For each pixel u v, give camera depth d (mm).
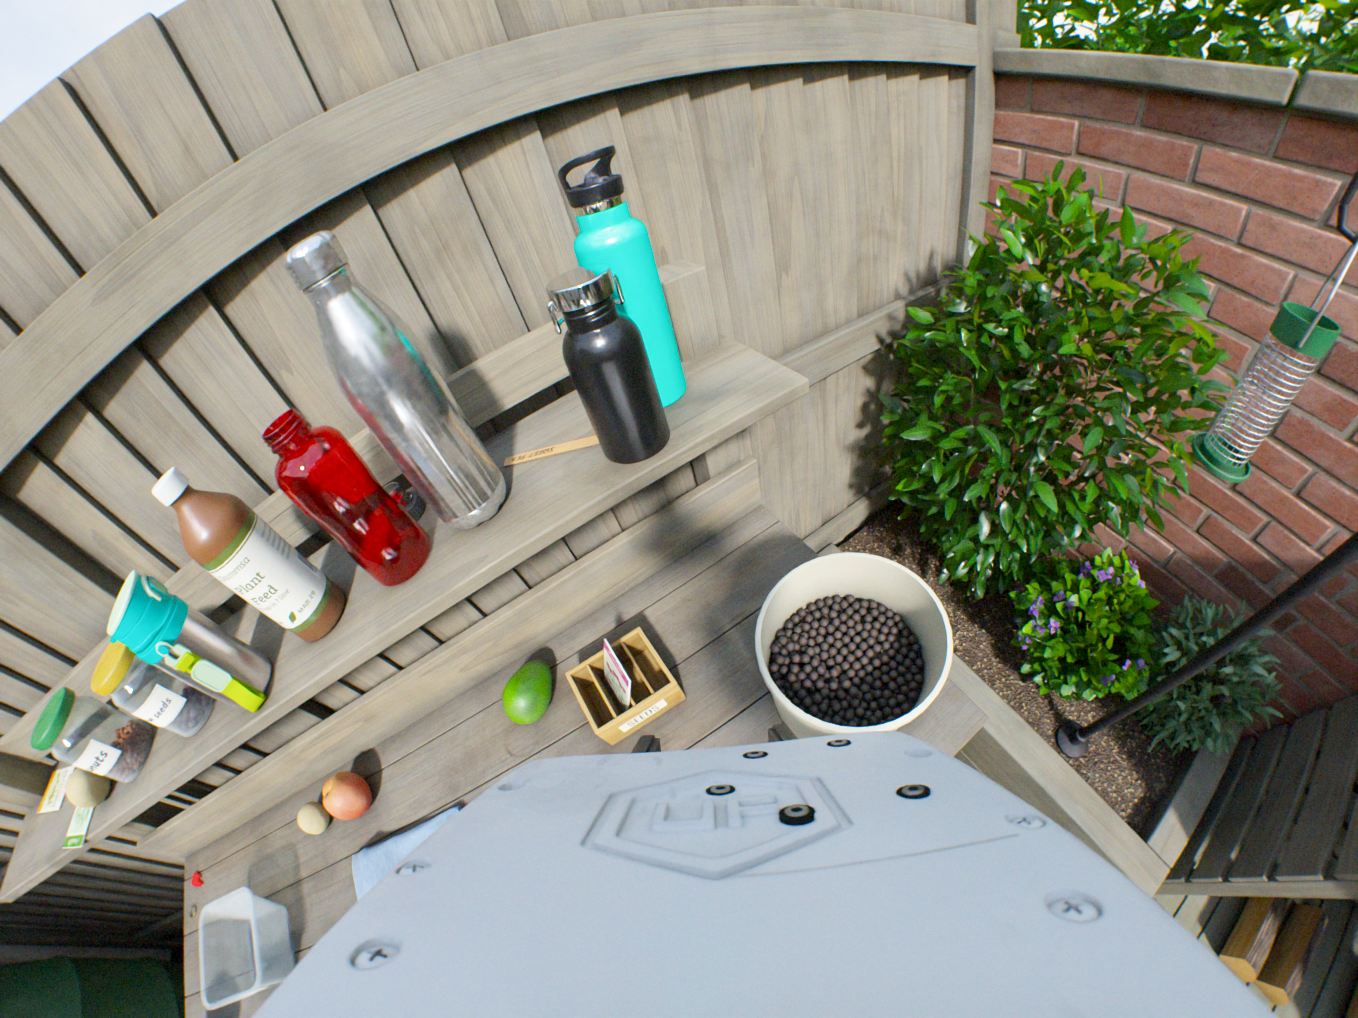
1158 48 437
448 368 504
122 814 279
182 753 325
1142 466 469
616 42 340
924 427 766
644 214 509
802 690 462
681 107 438
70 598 307
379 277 400
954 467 767
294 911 454
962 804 51
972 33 484
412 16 254
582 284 321
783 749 92
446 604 403
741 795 70
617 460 454
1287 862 325
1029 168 647
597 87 367
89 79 135
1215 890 446
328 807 507
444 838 56
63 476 272
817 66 469
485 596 759
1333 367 330
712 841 54
